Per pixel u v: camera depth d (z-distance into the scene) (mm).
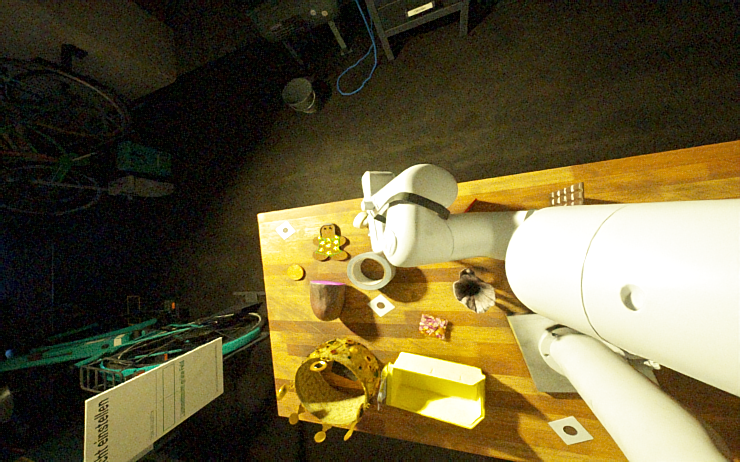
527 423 437
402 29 1264
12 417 2546
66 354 1262
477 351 472
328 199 1575
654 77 1057
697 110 1004
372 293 552
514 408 445
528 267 104
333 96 1612
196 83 2095
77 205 2641
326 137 1610
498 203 476
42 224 2876
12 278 3070
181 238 2034
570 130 1149
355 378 535
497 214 247
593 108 1124
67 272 2624
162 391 817
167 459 1642
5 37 1622
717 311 57
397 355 524
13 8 1442
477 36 1322
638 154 1059
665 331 66
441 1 1130
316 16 1335
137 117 2362
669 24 1051
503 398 452
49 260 2788
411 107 1423
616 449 394
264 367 1663
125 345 1232
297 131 1695
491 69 1286
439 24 1398
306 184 1641
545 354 420
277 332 634
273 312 643
